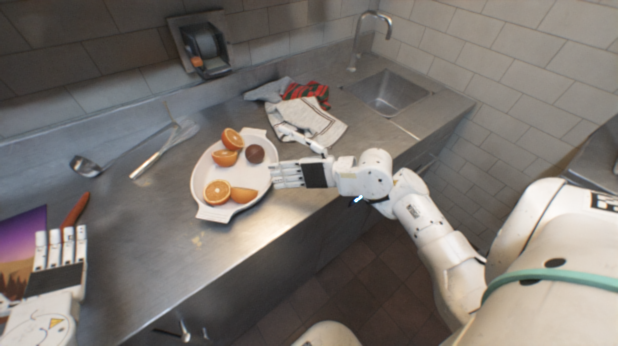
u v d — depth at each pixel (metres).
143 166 0.719
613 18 0.691
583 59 0.770
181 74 0.851
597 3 0.701
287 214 0.653
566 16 0.758
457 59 1.060
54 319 0.352
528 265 0.111
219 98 0.970
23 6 0.548
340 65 1.244
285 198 0.687
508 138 1.041
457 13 0.983
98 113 0.756
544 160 0.974
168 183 0.708
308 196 0.695
